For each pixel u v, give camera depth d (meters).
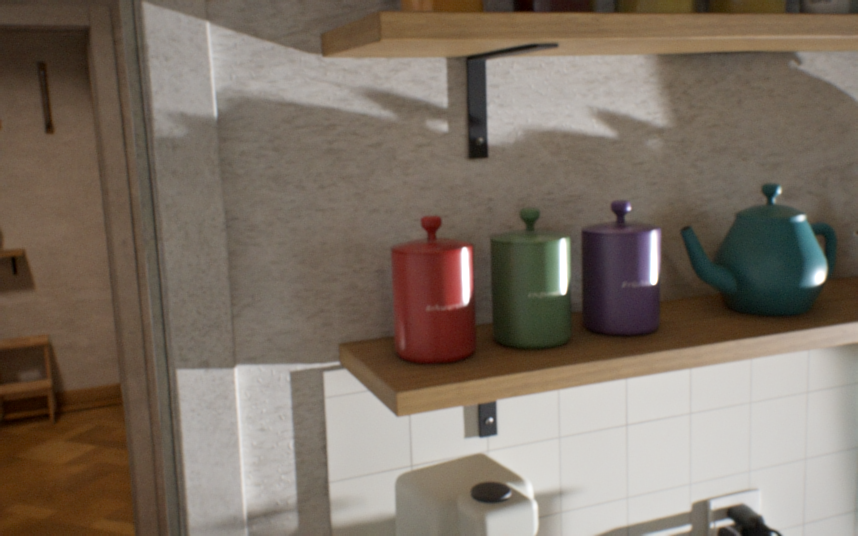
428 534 0.845
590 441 1.114
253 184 0.913
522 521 0.829
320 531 0.998
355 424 0.987
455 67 0.981
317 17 0.914
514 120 1.018
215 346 0.908
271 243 0.929
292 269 0.942
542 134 1.035
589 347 0.919
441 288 0.856
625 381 1.122
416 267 0.855
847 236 1.240
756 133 1.154
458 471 0.905
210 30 0.876
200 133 0.873
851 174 1.227
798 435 1.248
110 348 5.480
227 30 0.882
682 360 0.910
